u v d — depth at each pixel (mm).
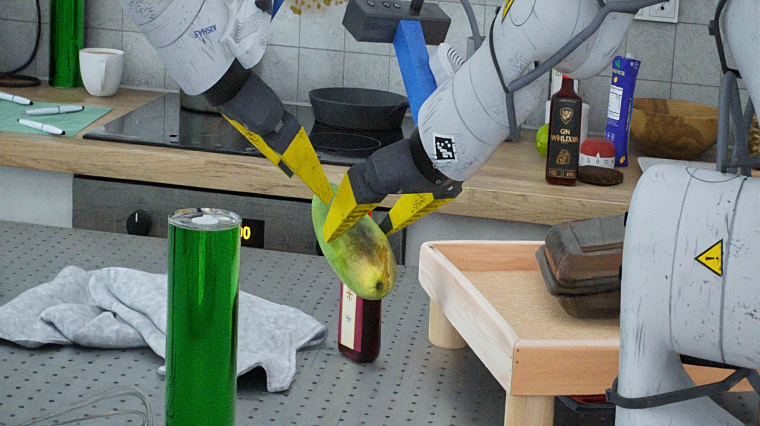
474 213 2196
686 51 2708
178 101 2731
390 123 2590
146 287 1681
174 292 1324
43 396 1495
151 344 1628
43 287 1765
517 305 1656
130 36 2865
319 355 1689
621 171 2412
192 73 1225
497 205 2189
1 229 2141
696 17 2695
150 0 1181
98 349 1651
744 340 761
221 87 1248
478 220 2236
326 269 2061
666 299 772
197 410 1333
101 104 2672
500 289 1717
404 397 1573
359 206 1306
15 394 1494
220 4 1231
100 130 2379
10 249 2037
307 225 2255
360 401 1551
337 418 1497
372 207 1317
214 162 2244
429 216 2246
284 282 1979
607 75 2737
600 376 1433
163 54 1222
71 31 2797
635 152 2604
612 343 1434
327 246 1380
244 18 1215
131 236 2159
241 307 1731
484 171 2321
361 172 1292
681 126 2489
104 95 2764
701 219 766
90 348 1652
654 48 2716
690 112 2664
